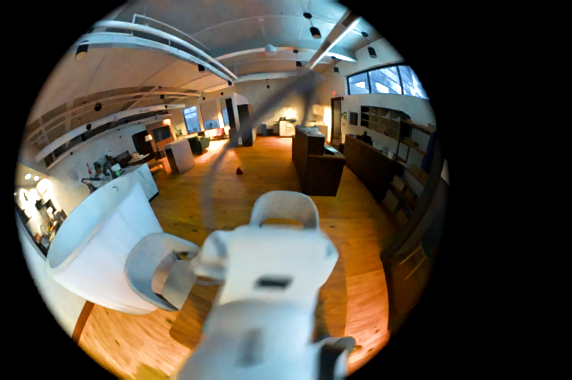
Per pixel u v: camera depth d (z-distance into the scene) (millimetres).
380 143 1264
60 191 1923
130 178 995
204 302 386
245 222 1725
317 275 55
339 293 278
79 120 1694
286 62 2706
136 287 428
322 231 1315
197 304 377
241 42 1607
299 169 2229
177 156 3465
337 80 2164
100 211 1117
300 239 63
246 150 4699
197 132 8082
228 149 51
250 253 68
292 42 1265
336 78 2159
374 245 818
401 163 641
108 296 366
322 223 1415
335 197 1757
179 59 1351
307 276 56
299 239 63
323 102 4002
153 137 6003
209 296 409
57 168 1640
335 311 221
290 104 5539
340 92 2338
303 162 1851
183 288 661
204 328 273
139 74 1296
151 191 2601
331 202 1687
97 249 370
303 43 1174
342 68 1529
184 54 1416
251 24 877
